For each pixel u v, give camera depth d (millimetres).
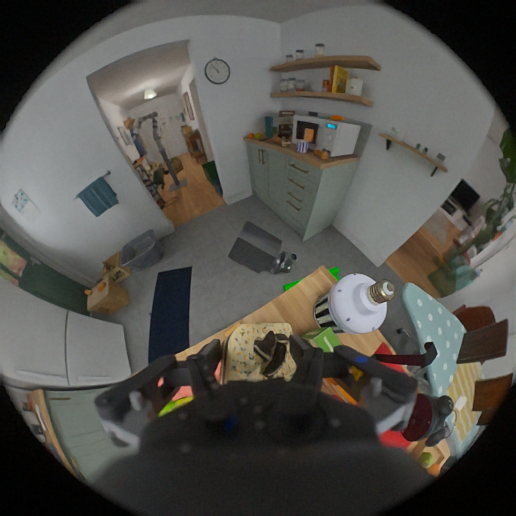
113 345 815
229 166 1576
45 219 534
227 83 802
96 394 419
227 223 1798
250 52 584
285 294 339
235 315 1166
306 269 1361
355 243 1454
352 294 190
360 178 1030
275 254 1068
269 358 98
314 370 51
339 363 68
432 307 277
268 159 1274
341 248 1468
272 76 866
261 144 1151
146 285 1369
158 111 2757
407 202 750
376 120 600
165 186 2745
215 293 1287
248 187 1986
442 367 164
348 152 868
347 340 263
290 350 115
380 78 340
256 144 1271
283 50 598
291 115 1080
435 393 131
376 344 245
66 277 951
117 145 739
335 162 811
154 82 1250
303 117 782
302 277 1318
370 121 643
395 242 998
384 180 840
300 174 1026
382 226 1063
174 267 1479
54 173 421
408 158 576
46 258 662
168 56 617
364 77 415
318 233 1607
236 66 680
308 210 1185
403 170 658
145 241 1554
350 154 931
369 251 1314
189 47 395
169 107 2847
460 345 168
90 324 689
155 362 62
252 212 1884
